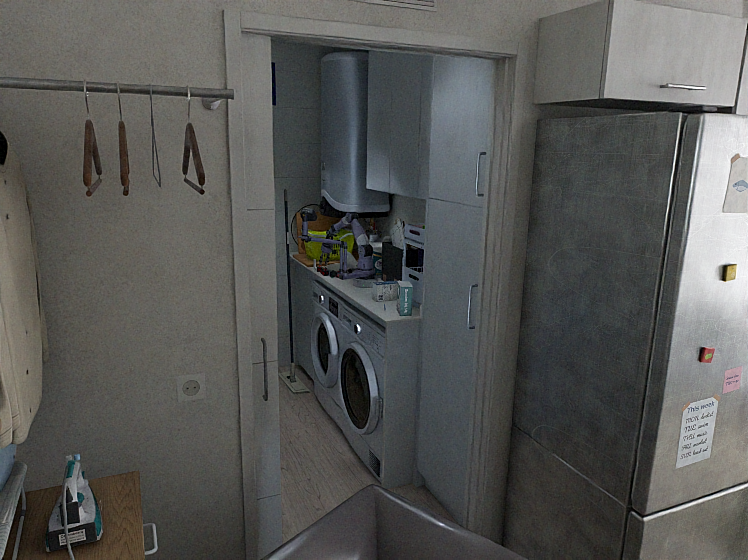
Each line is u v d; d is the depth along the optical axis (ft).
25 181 4.713
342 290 10.688
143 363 5.433
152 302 5.341
